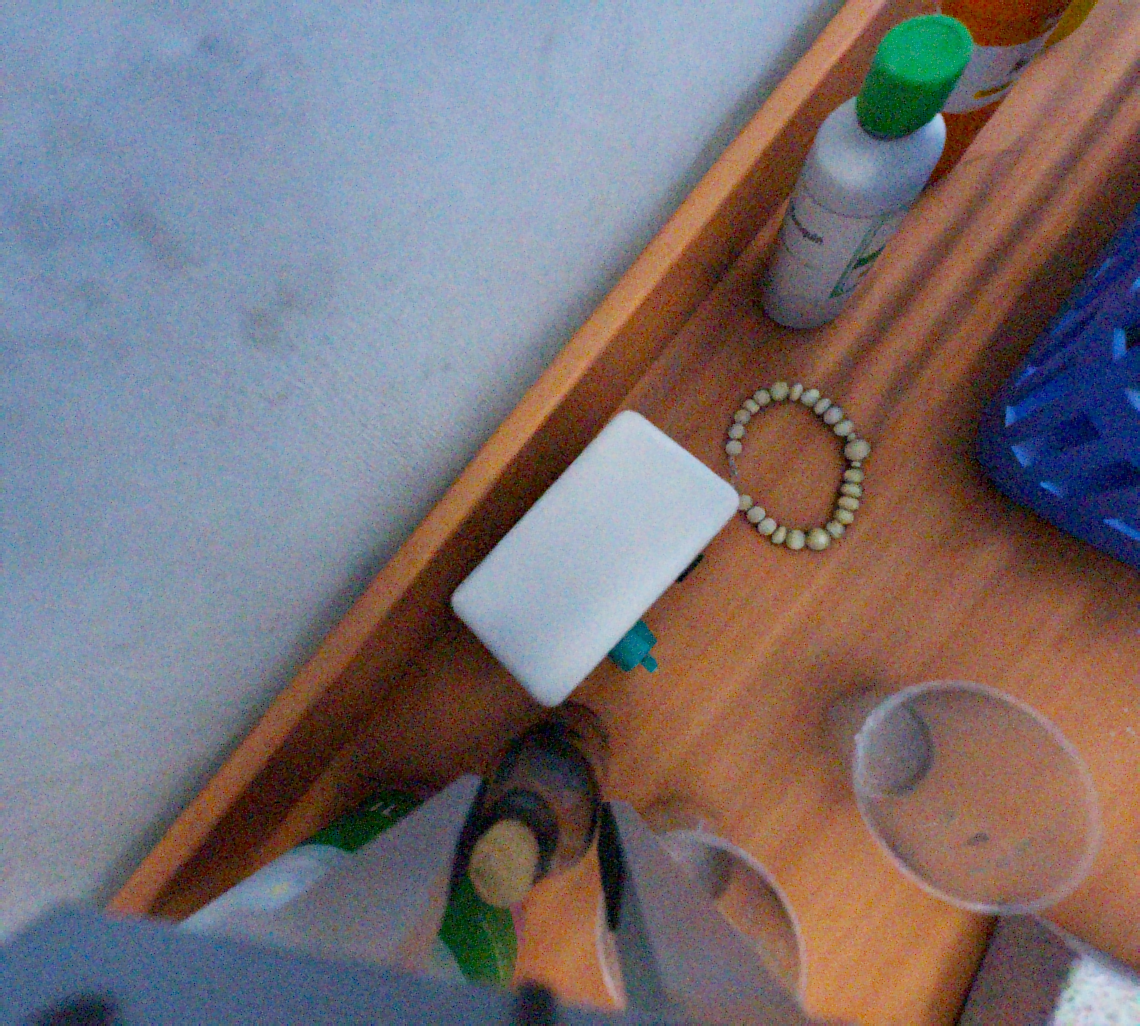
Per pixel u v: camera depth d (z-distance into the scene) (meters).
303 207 0.085
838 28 0.175
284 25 0.068
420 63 0.085
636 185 0.163
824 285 0.186
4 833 0.121
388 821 0.168
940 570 0.187
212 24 0.063
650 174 0.166
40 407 0.073
